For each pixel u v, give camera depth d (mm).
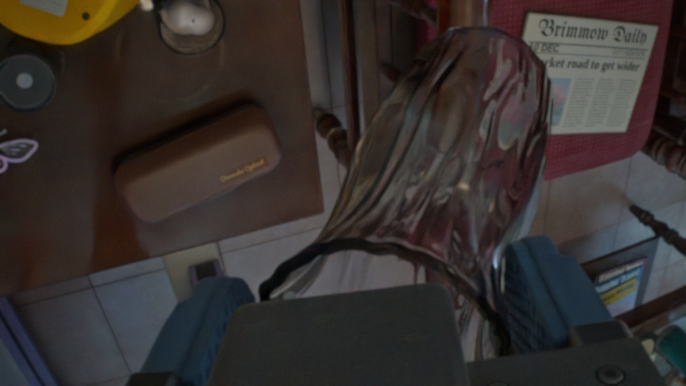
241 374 69
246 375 69
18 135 511
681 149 1011
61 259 585
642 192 1818
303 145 623
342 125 1220
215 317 134
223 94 565
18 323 1187
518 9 796
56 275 592
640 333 1383
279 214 654
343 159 1086
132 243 606
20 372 1106
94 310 1324
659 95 1116
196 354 122
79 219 572
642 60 917
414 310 76
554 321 113
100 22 424
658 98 1120
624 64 906
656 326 1398
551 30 822
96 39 498
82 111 524
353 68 991
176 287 1133
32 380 1163
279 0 541
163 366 118
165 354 122
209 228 631
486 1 570
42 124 515
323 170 1362
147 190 528
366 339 72
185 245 630
